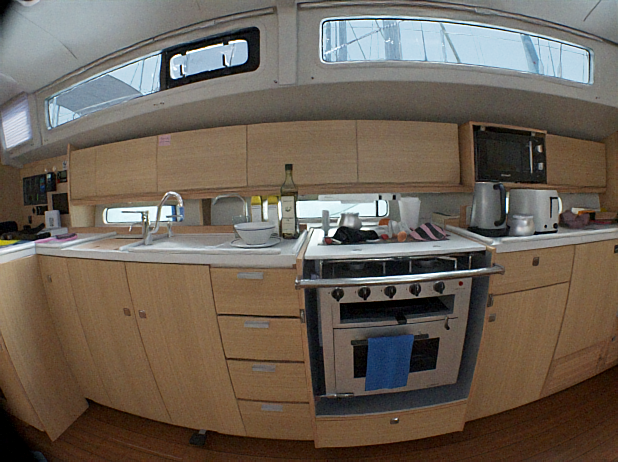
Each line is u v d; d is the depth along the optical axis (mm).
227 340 838
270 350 848
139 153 1232
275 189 1281
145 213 900
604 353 960
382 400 921
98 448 648
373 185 1303
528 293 883
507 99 1128
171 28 901
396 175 1314
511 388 930
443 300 955
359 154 1296
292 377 862
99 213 1450
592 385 977
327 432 844
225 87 1061
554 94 1031
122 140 1292
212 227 1195
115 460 626
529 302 887
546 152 1254
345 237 1001
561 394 1001
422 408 853
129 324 816
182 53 1015
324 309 839
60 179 1304
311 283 722
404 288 843
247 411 872
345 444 856
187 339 831
